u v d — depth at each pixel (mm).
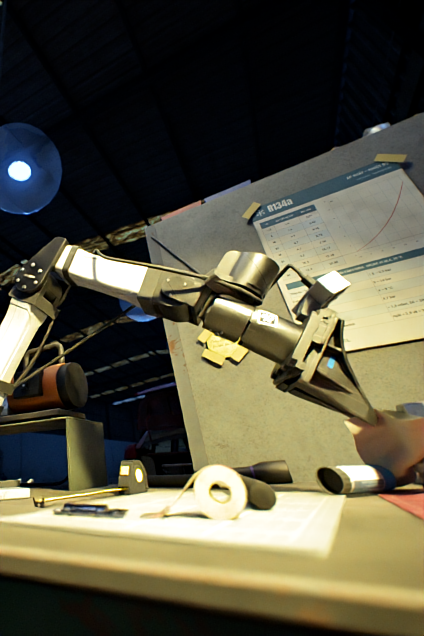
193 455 736
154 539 177
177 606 134
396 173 712
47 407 716
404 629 94
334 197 765
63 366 720
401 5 3152
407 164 713
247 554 146
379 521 204
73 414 705
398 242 666
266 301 771
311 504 267
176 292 451
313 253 746
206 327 445
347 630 100
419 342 599
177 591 126
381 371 613
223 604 117
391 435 347
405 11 3108
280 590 111
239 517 221
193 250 928
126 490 466
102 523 220
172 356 848
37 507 356
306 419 649
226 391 748
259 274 426
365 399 359
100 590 142
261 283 424
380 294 651
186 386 800
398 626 94
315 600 105
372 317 645
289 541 151
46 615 161
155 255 993
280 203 832
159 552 155
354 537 167
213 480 225
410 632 93
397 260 656
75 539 191
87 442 663
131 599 144
